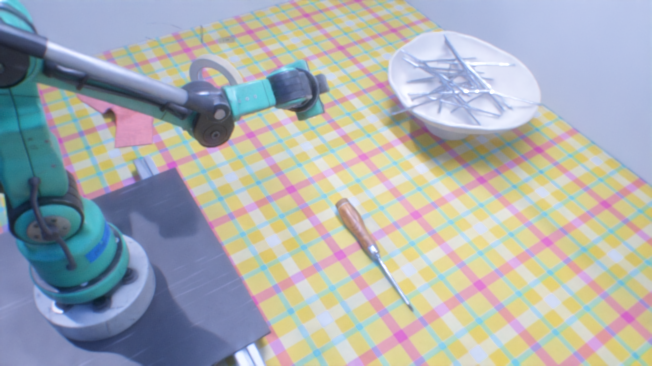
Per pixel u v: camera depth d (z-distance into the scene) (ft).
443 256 2.614
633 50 2.805
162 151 2.982
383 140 3.159
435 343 2.300
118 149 2.972
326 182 2.900
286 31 3.893
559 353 2.305
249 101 1.753
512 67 3.190
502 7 3.458
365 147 3.108
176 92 1.443
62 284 1.863
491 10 3.550
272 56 3.669
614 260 2.663
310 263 2.538
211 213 2.706
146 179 2.677
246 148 3.041
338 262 2.552
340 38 3.875
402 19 4.108
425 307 2.416
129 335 2.115
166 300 2.229
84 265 1.831
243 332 2.153
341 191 2.862
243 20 3.957
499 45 3.614
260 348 2.235
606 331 2.391
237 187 2.836
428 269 2.557
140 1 3.477
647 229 2.815
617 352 2.326
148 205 2.566
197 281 2.299
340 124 3.232
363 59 3.713
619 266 2.640
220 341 2.121
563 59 3.209
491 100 3.073
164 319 2.170
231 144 3.055
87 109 3.181
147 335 2.119
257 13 4.036
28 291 2.218
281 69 1.812
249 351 2.120
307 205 2.781
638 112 2.923
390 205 2.817
